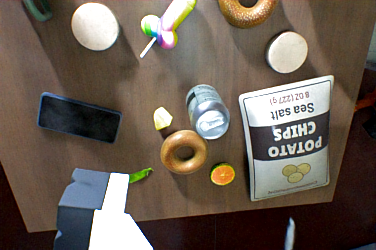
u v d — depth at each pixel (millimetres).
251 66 545
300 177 592
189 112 483
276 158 561
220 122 456
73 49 495
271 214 1743
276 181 595
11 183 598
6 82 507
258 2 476
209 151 618
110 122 552
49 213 643
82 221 65
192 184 652
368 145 1594
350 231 1893
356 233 1908
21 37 478
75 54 499
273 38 518
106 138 566
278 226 1796
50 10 436
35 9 389
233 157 632
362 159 1633
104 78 523
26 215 638
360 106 1370
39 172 594
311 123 537
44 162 585
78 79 519
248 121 544
